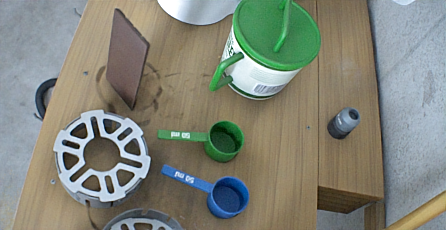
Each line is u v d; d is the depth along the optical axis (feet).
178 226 1.772
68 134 1.791
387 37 2.759
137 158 1.835
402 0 2.133
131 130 1.950
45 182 1.800
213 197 1.987
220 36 2.462
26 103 4.846
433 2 2.279
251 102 2.310
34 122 4.772
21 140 4.623
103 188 1.730
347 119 2.216
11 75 4.947
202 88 2.263
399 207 2.206
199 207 1.958
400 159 2.317
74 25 5.546
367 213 2.376
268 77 2.097
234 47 2.092
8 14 5.326
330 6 2.872
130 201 1.878
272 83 2.155
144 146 1.870
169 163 2.018
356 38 2.797
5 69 4.957
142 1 2.425
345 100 2.509
